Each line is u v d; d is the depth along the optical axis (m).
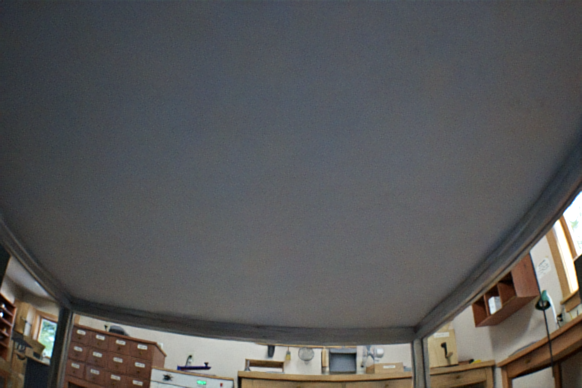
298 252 0.713
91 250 0.753
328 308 0.953
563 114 0.398
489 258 0.725
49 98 0.408
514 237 0.635
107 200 0.596
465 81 0.386
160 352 2.394
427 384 0.980
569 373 1.362
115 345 2.169
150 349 2.210
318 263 0.748
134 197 0.587
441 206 0.586
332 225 0.636
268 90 0.418
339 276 0.795
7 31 0.302
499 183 0.532
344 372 2.697
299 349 2.715
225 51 0.374
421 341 1.087
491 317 2.172
